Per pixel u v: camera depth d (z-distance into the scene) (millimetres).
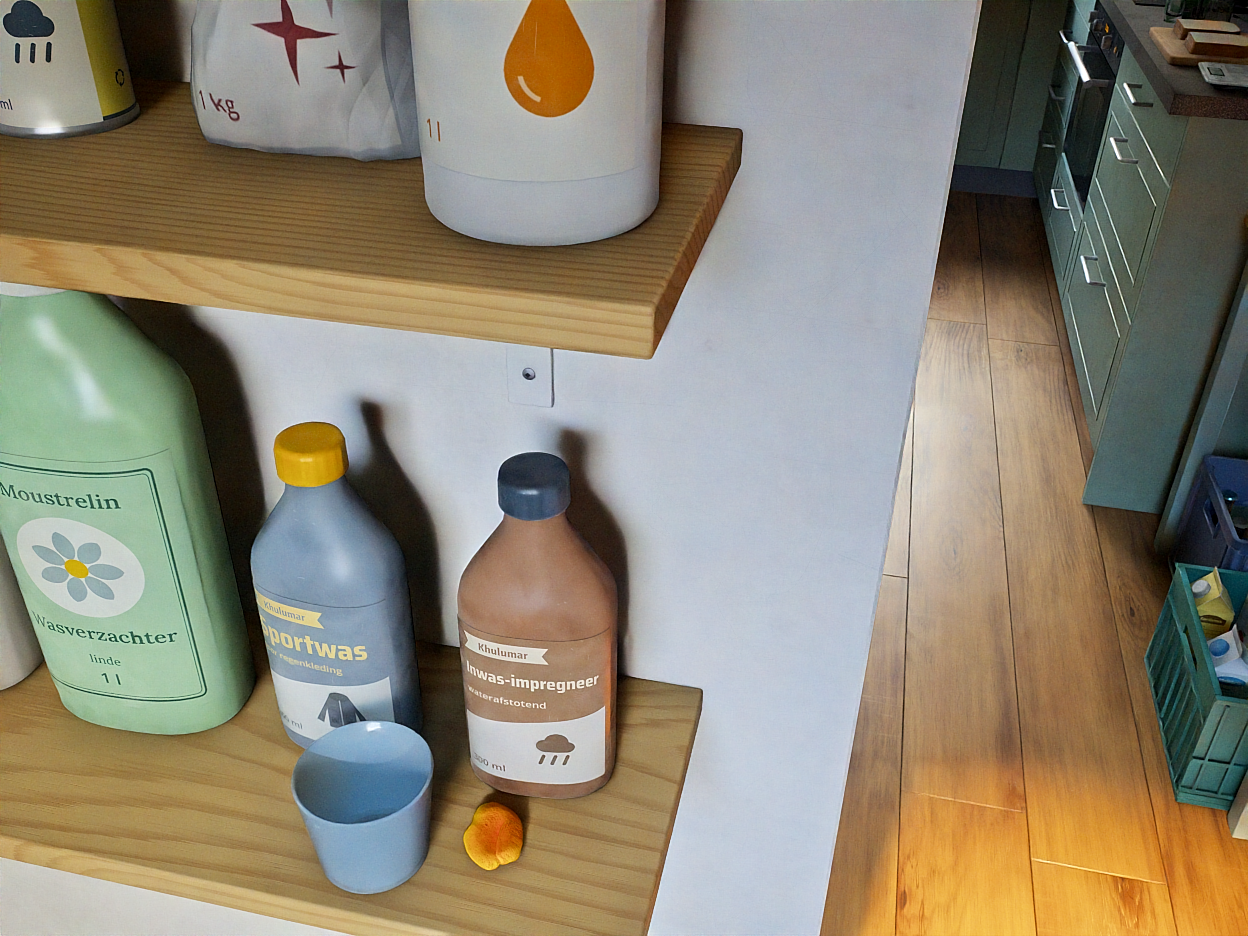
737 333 547
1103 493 2551
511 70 339
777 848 734
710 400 569
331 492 540
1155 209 2277
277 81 419
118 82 471
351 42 408
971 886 1717
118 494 541
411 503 648
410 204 406
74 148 452
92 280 377
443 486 636
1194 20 2433
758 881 755
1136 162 2488
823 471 577
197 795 598
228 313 606
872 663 2124
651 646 665
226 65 421
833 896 1697
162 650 594
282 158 446
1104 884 1724
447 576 672
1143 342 2349
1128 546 2447
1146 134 2444
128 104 480
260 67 417
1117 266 2548
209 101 435
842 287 523
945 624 2221
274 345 611
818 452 572
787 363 549
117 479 536
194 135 469
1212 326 2300
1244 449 2423
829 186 499
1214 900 1704
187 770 612
